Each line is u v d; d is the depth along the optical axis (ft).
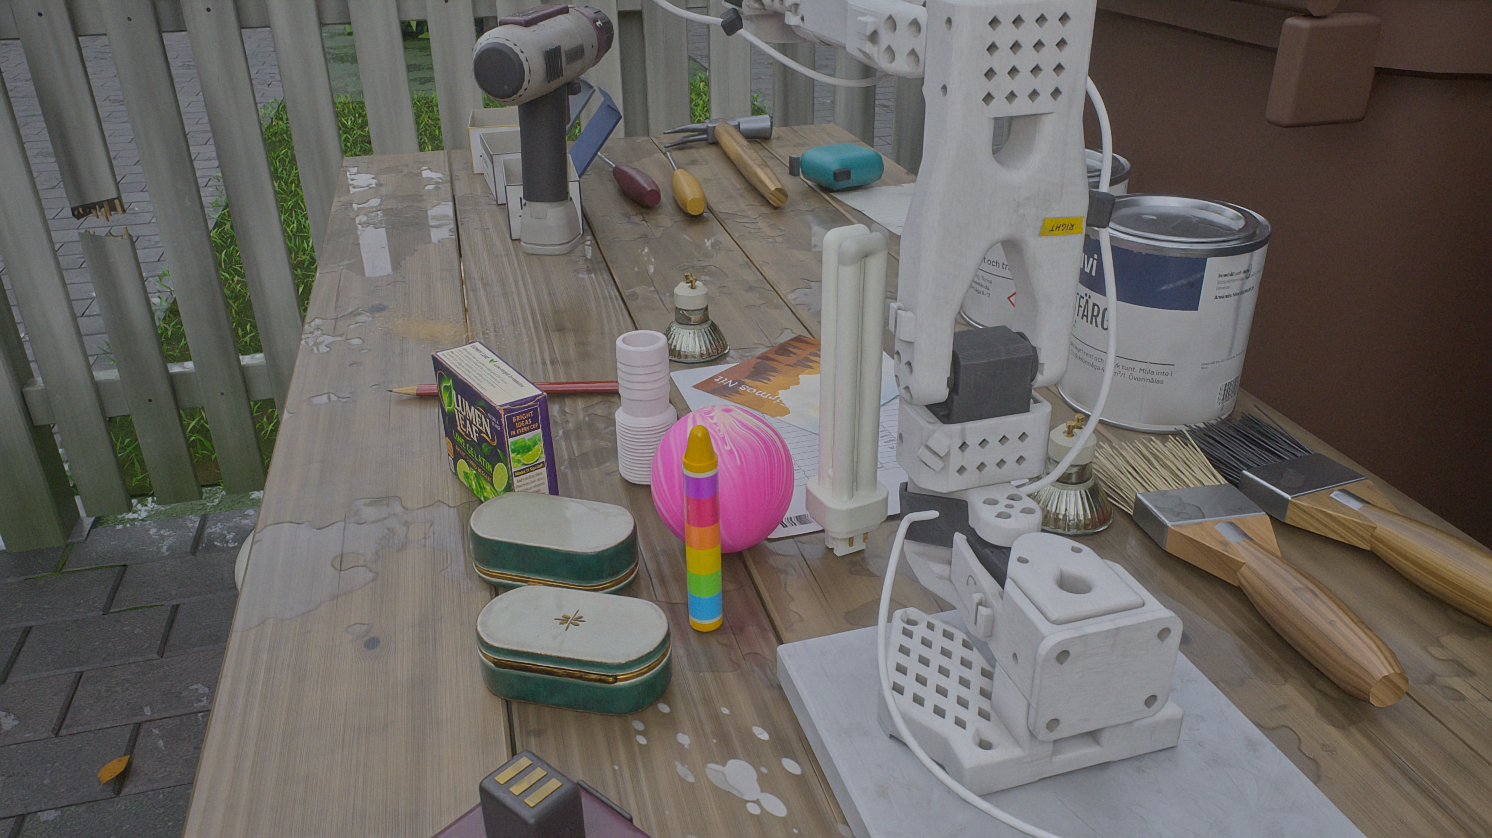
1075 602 1.184
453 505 1.937
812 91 6.282
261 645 1.600
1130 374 2.114
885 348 2.525
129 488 6.878
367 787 1.355
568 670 1.432
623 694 1.438
